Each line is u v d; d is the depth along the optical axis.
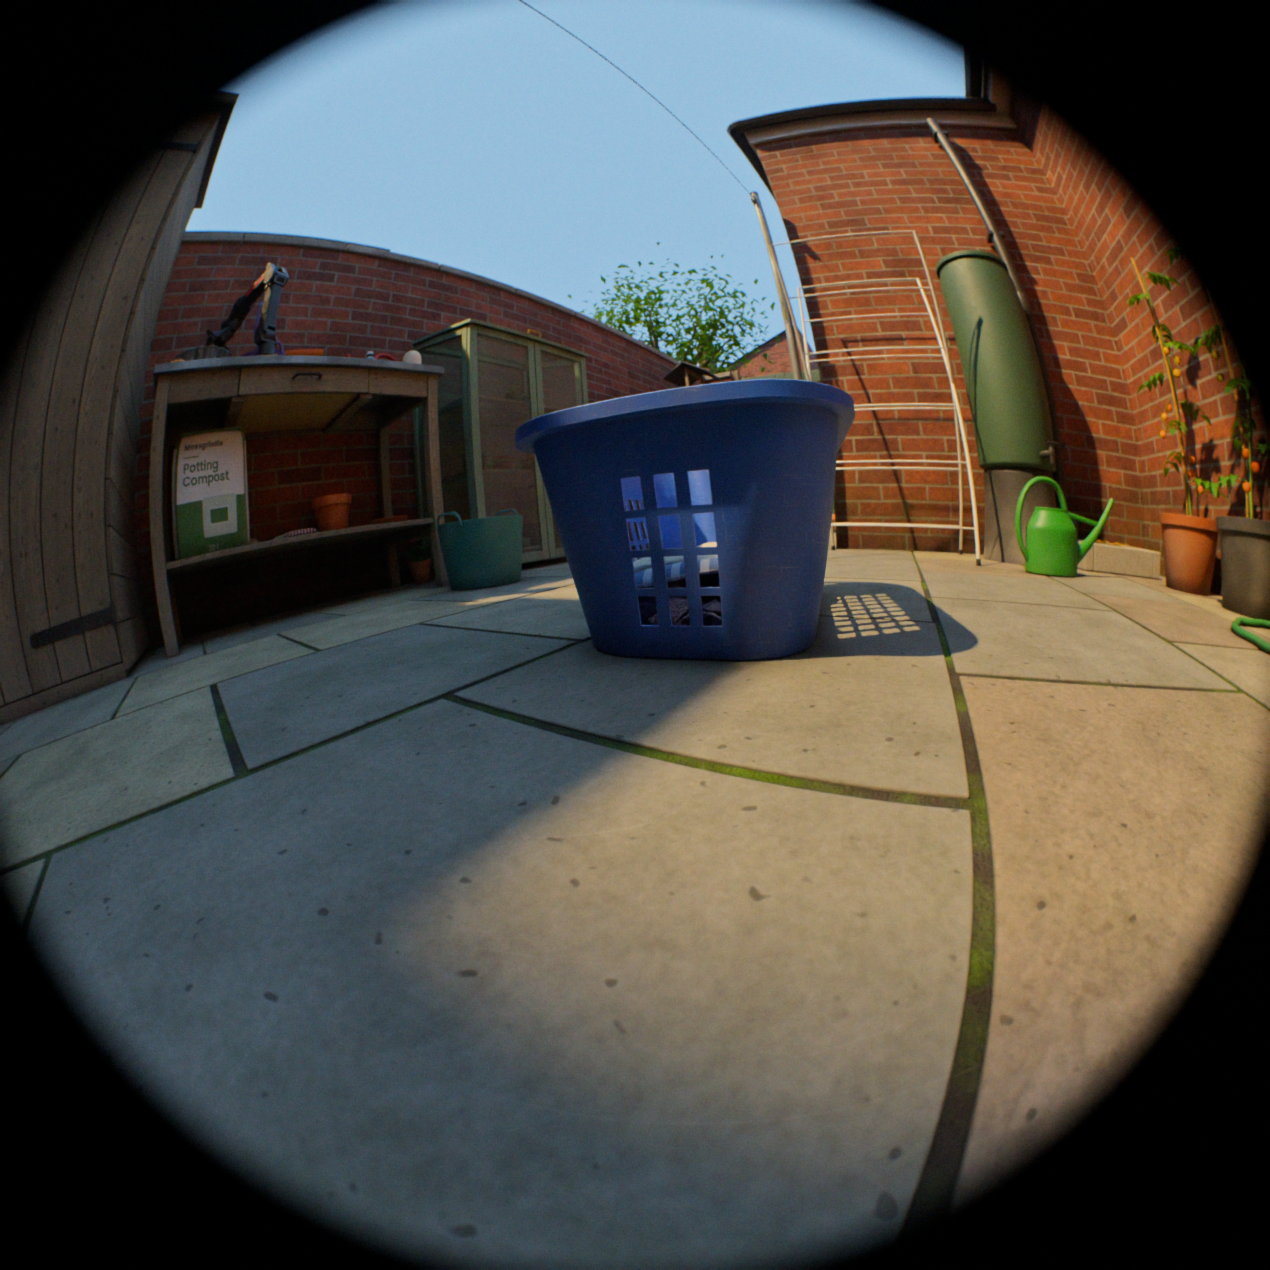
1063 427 1.099
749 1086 0.072
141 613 0.870
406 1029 0.091
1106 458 0.982
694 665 0.462
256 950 0.104
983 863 0.135
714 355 7.224
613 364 3.159
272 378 0.929
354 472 1.684
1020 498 0.910
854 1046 0.076
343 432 1.599
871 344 1.552
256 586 1.362
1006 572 0.972
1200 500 0.459
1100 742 0.172
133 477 0.779
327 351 1.426
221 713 0.388
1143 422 0.731
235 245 0.805
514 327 2.314
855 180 1.188
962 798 0.184
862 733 0.276
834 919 0.133
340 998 0.096
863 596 0.756
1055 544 0.838
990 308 0.907
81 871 0.081
